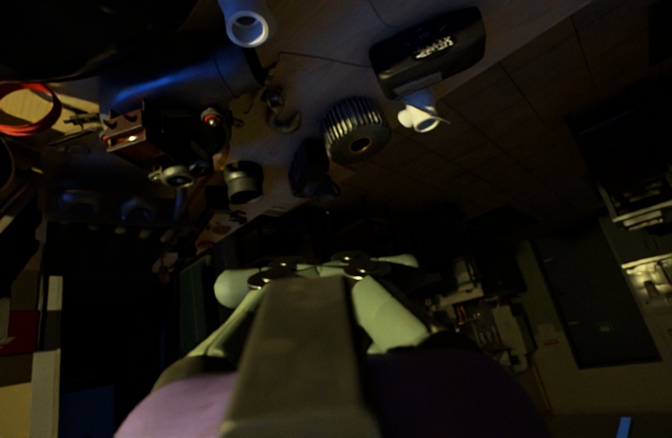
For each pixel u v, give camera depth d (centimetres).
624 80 198.2
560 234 601.8
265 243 252.5
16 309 151.1
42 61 27.6
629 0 142.8
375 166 235.6
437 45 39.7
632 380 507.5
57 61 27.9
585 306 570.0
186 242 84.5
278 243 244.4
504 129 223.6
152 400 6.6
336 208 292.9
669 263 490.0
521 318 535.5
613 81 196.9
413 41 40.9
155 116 35.6
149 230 56.3
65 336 425.9
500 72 169.3
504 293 467.8
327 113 53.8
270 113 49.2
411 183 275.3
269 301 5.1
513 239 588.0
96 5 24.1
